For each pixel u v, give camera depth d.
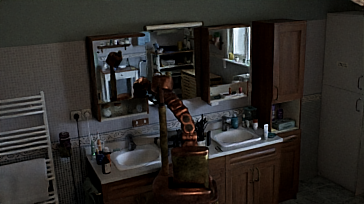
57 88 3.175
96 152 3.222
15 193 3.116
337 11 4.242
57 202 3.311
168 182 2.739
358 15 3.809
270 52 3.621
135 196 3.119
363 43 3.805
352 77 3.987
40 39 3.040
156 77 2.666
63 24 3.085
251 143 3.524
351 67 3.979
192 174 2.673
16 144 3.144
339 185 4.443
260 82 3.833
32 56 3.037
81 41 3.167
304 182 4.540
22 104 2.995
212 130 3.879
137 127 3.558
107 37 3.081
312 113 4.435
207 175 2.696
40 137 3.112
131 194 3.100
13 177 3.081
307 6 4.055
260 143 3.516
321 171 4.603
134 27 3.333
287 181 4.048
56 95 3.185
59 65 3.139
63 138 3.153
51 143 3.261
